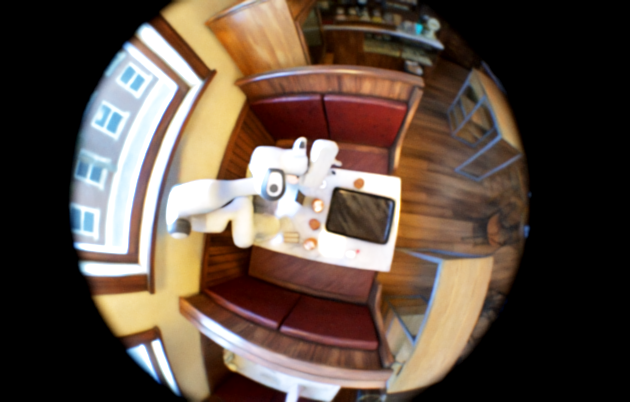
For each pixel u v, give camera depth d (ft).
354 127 3.497
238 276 4.134
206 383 1.955
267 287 3.654
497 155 3.833
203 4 1.053
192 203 1.433
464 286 1.586
